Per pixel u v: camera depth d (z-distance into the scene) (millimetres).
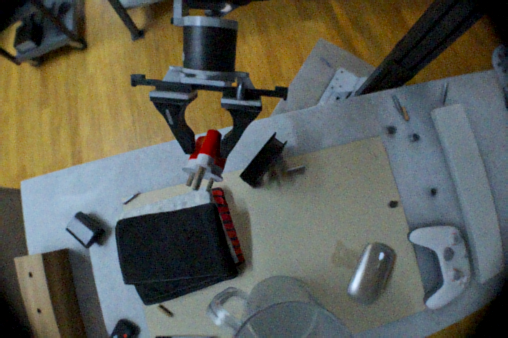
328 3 1406
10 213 666
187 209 412
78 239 427
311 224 449
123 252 405
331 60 834
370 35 1364
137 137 1303
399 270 431
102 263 450
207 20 219
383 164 463
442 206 449
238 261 433
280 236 447
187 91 265
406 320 417
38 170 1291
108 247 455
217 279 409
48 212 469
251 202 459
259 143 479
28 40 1179
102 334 428
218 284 437
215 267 398
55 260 416
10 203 675
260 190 462
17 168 1297
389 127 465
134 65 1373
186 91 265
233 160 475
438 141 470
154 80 266
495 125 472
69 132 1321
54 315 370
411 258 433
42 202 472
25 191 477
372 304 423
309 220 450
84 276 447
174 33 1399
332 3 1405
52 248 457
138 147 1294
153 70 1364
